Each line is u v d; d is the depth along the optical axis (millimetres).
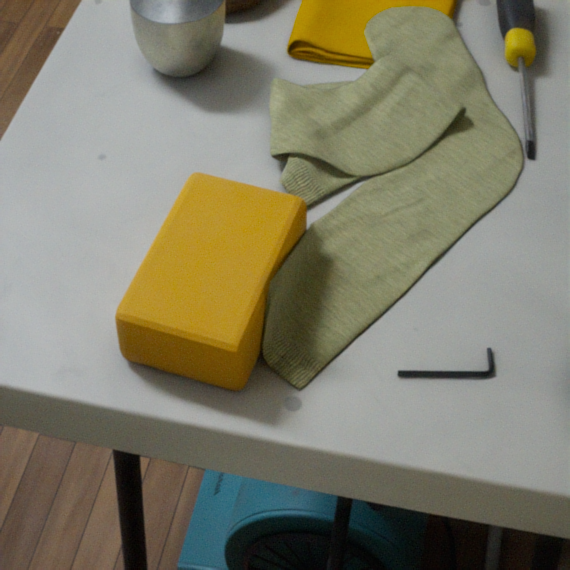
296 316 771
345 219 832
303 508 1250
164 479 1571
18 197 848
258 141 891
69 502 1544
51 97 926
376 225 828
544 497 688
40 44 2222
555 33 992
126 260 807
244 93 930
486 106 919
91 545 1501
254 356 732
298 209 778
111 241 819
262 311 726
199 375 726
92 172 866
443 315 776
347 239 819
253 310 718
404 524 1285
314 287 788
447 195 850
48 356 749
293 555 1305
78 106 918
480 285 794
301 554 1300
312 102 908
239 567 1352
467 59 951
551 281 798
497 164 873
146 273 736
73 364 745
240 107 918
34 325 766
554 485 687
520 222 836
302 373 739
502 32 968
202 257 746
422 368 746
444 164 872
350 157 871
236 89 933
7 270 799
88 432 747
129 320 715
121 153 881
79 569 1477
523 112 908
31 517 1527
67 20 2277
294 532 1270
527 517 706
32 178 862
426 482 703
